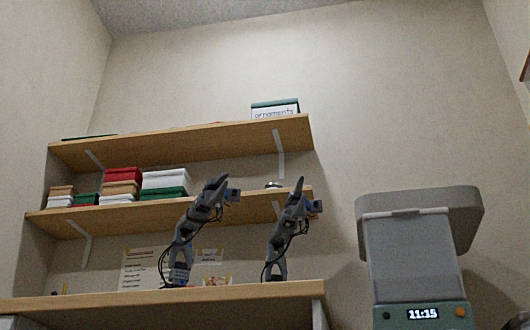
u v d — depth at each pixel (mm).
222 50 2367
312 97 2083
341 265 1636
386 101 1993
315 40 2279
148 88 2317
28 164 1796
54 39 2046
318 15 2374
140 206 1673
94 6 2409
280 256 1376
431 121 1894
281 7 2409
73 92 2151
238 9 2420
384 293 955
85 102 2245
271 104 1844
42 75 1937
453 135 1838
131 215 1731
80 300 1042
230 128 1811
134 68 2420
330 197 1791
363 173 1821
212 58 2349
